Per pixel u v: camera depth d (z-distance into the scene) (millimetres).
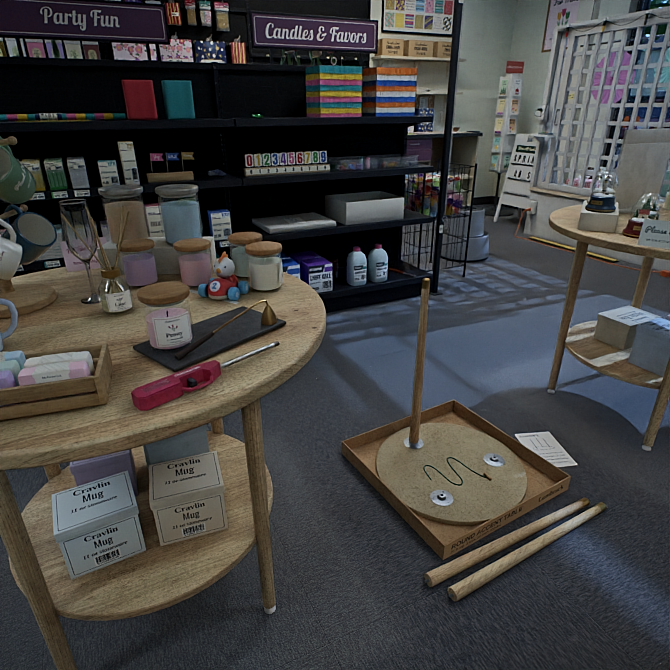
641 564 1340
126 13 2329
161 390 691
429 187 3280
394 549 1391
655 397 2108
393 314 2977
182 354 800
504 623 1189
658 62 3456
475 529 1387
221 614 1216
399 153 3238
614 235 1593
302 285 1164
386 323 2854
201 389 734
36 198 2150
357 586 1284
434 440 1810
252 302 1064
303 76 2788
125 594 979
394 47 4863
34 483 1648
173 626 1188
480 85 5658
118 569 1033
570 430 1897
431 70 5326
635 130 1799
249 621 1199
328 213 3053
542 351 2512
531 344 2587
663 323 1800
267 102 2758
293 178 2619
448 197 3386
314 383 2236
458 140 5579
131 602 963
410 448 1769
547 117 4397
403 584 1289
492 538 1424
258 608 1230
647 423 1935
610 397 2110
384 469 1667
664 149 1889
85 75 2353
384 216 2954
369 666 1100
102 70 2374
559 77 4217
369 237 3385
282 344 873
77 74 2338
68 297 1100
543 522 1445
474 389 2178
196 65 2524
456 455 1731
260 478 1030
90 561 1016
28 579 885
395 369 2350
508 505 1512
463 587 1243
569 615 1207
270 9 4358
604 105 3876
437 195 3346
